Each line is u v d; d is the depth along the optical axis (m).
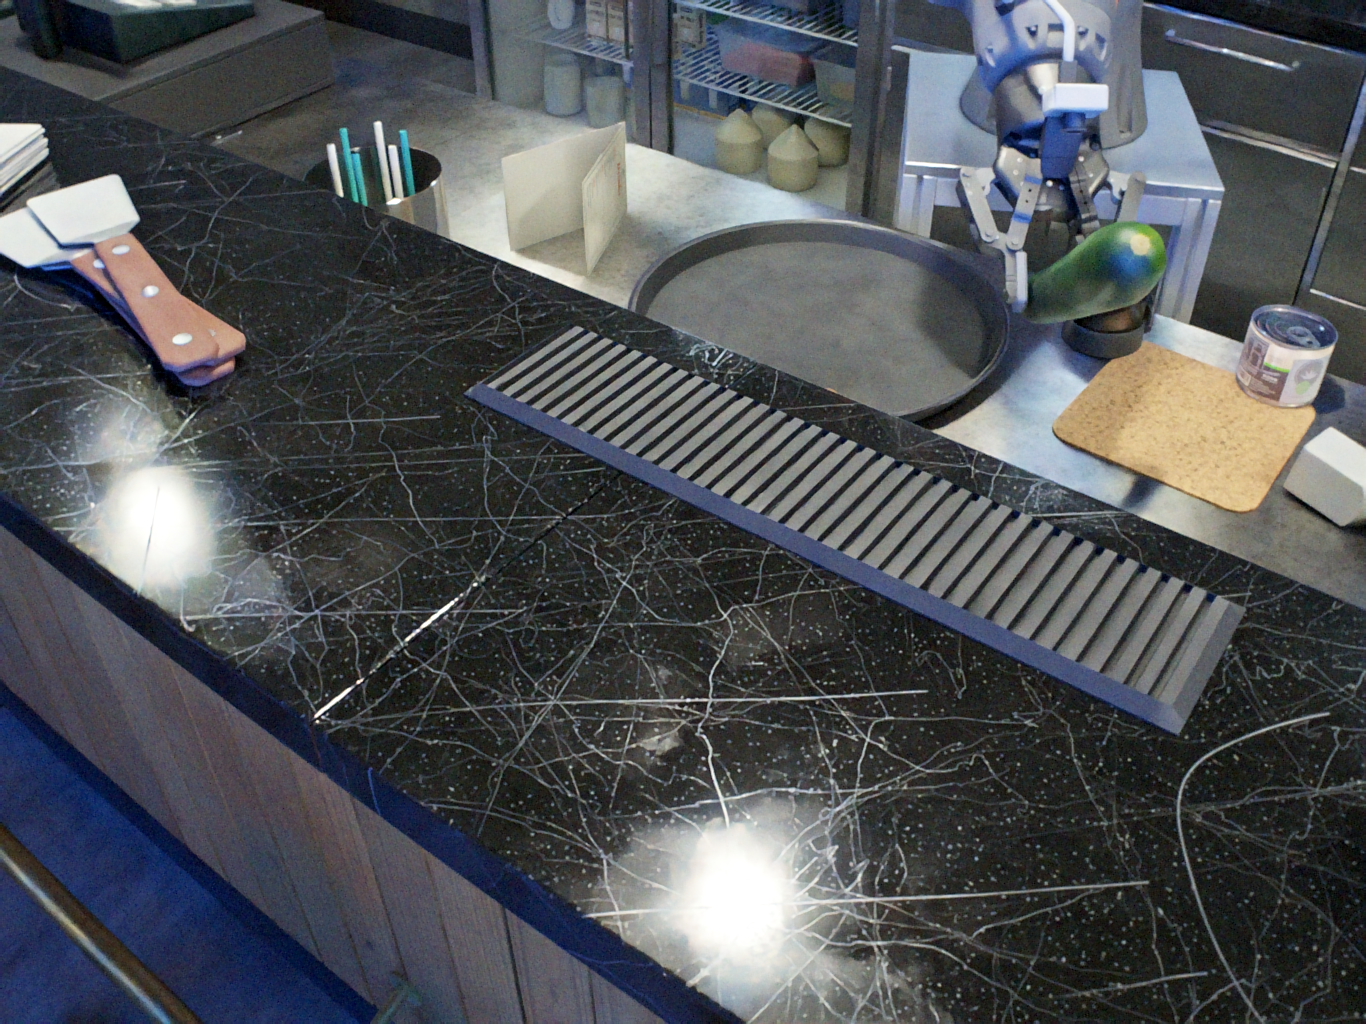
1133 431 1.066
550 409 0.749
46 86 1.181
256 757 1.248
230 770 1.332
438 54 4.262
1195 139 1.555
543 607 0.625
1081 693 0.579
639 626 0.615
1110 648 0.591
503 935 1.077
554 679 0.588
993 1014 0.457
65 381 0.783
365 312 0.843
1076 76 0.813
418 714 0.572
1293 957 0.471
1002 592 0.621
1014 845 0.515
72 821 1.827
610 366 0.784
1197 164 1.497
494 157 1.499
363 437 0.735
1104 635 0.603
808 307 1.220
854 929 0.486
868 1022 0.455
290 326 0.830
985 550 0.651
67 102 1.147
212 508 0.685
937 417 1.087
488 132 1.557
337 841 1.229
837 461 0.702
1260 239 2.212
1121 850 0.512
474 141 1.536
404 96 1.652
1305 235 2.158
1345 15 1.938
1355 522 0.959
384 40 4.381
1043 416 1.088
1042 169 0.873
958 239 2.609
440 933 1.181
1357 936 0.477
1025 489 0.695
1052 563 0.637
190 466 0.714
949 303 1.226
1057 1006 0.459
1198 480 1.014
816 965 0.474
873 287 1.250
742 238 1.308
